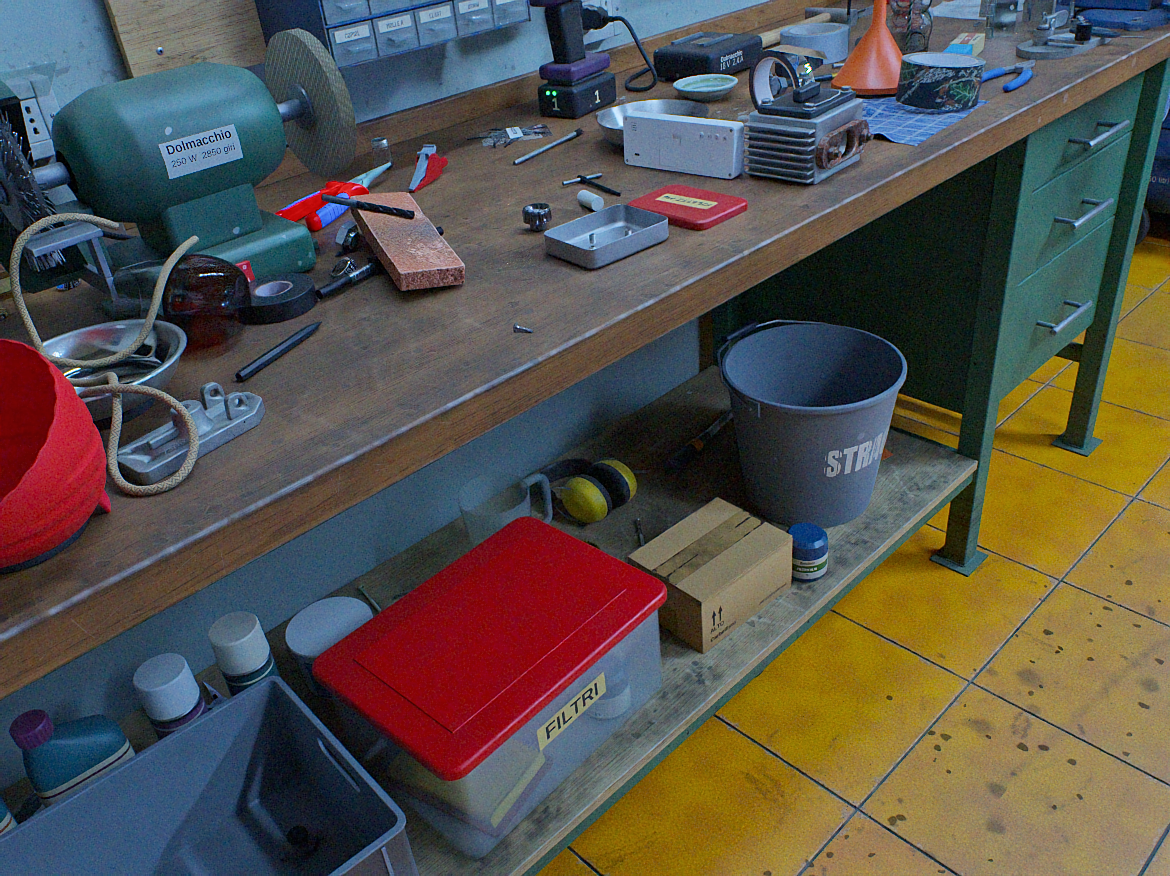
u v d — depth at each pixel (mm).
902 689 1640
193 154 914
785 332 1693
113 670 1422
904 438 1822
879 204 1111
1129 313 2679
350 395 792
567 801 1219
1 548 589
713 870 1395
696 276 928
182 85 916
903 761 1520
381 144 1300
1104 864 1347
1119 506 1988
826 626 1781
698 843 1433
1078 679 1623
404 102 1438
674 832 1453
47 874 1094
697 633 1395
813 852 1404
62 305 1018
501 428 1806
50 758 1101
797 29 1646
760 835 1435
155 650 1459
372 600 1566
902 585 1853
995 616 1762
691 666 1390
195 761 1175
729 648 1413
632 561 1449
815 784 1500
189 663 1508
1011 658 1675
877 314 1819
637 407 2066
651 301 892
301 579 1603
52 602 603
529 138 1388
